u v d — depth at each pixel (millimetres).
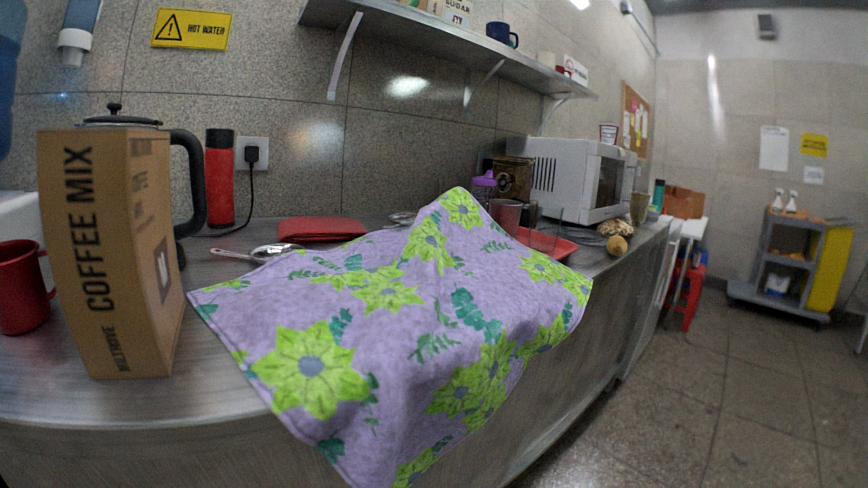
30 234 208
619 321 897
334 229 561
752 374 910
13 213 164
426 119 928
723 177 2123
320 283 301
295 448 201
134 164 137
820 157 1282
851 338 705
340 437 186
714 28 2024
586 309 623
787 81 1490
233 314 240
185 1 450
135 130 135
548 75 911
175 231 308
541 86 1148
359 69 767
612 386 1125
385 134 849
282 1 600
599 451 757
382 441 189
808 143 1379
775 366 885
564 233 723
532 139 953
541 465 735
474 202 528
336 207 787
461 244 449
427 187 969
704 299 1923
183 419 114
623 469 646
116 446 74
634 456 692
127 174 126
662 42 2534
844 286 985
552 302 365
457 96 991
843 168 1082
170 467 118
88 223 107
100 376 102
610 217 919
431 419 256
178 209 525
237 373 177
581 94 1174
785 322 1262
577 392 777
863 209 897
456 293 346
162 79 459
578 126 1548
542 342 342
